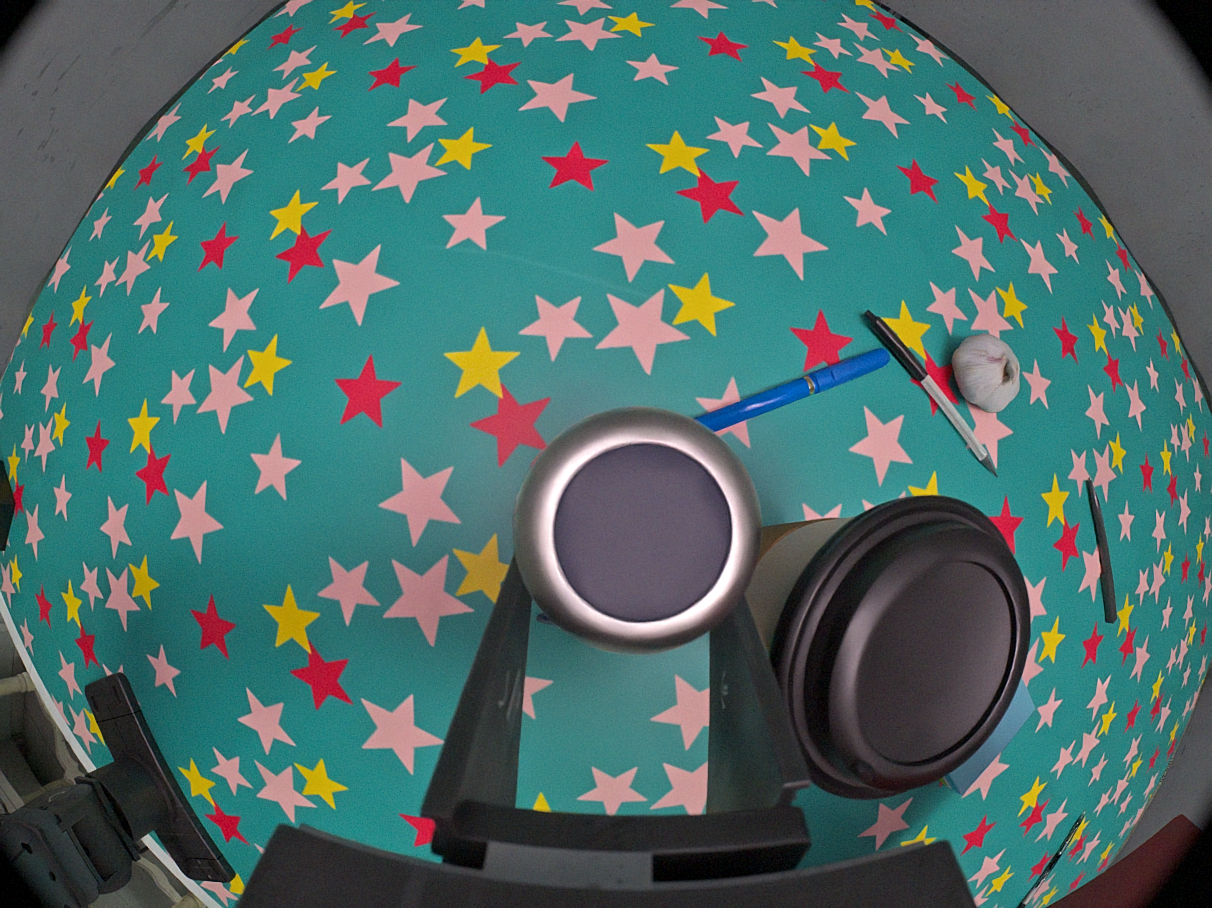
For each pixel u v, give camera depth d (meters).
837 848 0.238
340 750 0.241
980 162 0.305
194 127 0.293
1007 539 0.266
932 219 0.292
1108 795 0.234
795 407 0.272
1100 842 0.223
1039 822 0.235
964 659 0.094
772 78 0.304
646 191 0.286
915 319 0.281
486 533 0.260
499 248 0.279
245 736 0.238
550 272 0.277
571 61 0.300
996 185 0.302
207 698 0.240
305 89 0.296
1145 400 0.286
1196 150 0.136
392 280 0.275
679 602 0.091
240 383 0.266
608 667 0.253
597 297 0.276
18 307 0.257
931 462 0.270
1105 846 0.221
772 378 0.273
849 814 0.242
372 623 0.252
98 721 0.219
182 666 0.242
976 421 0.275
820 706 0.094
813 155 0.294
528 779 0.243
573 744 0.247
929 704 0.093
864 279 0.283
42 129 0.168
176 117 0.296
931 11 0.299
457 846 0.057
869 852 0.237
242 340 0.269
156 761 0.220
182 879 0.213
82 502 0.251
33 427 0.256
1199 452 0.284
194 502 0.256
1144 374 0.289
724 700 0.102
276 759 0.238
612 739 0.248
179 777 0.229
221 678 0.243
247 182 0.284
